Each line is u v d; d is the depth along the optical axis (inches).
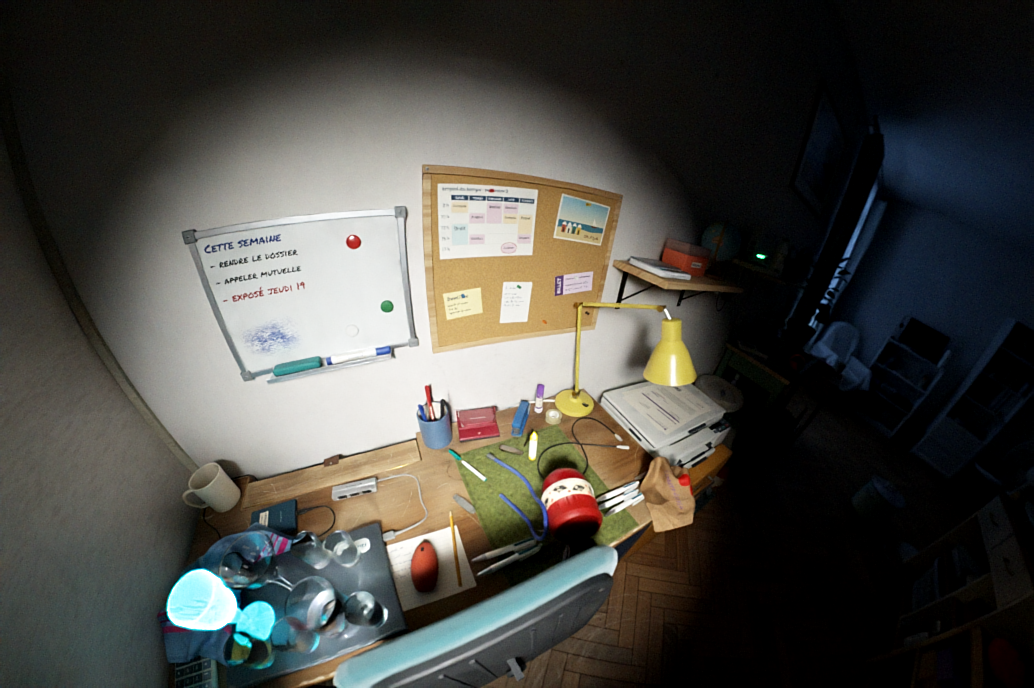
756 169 33.01
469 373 28.47
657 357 24.55
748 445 78.51
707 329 51.59
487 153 17.32
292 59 7.41
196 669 6.29
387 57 10.10
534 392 35.49
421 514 20.64
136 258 7.19
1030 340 44.29
